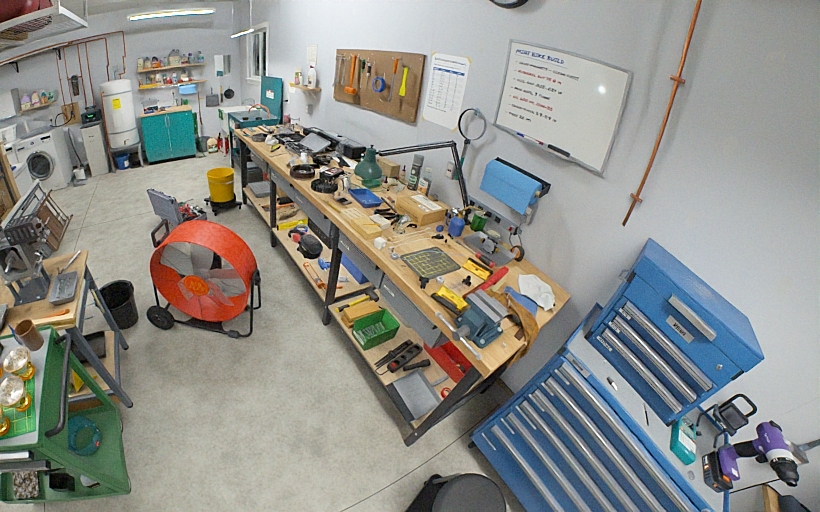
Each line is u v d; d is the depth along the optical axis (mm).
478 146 1362
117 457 1100
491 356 798
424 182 1681
